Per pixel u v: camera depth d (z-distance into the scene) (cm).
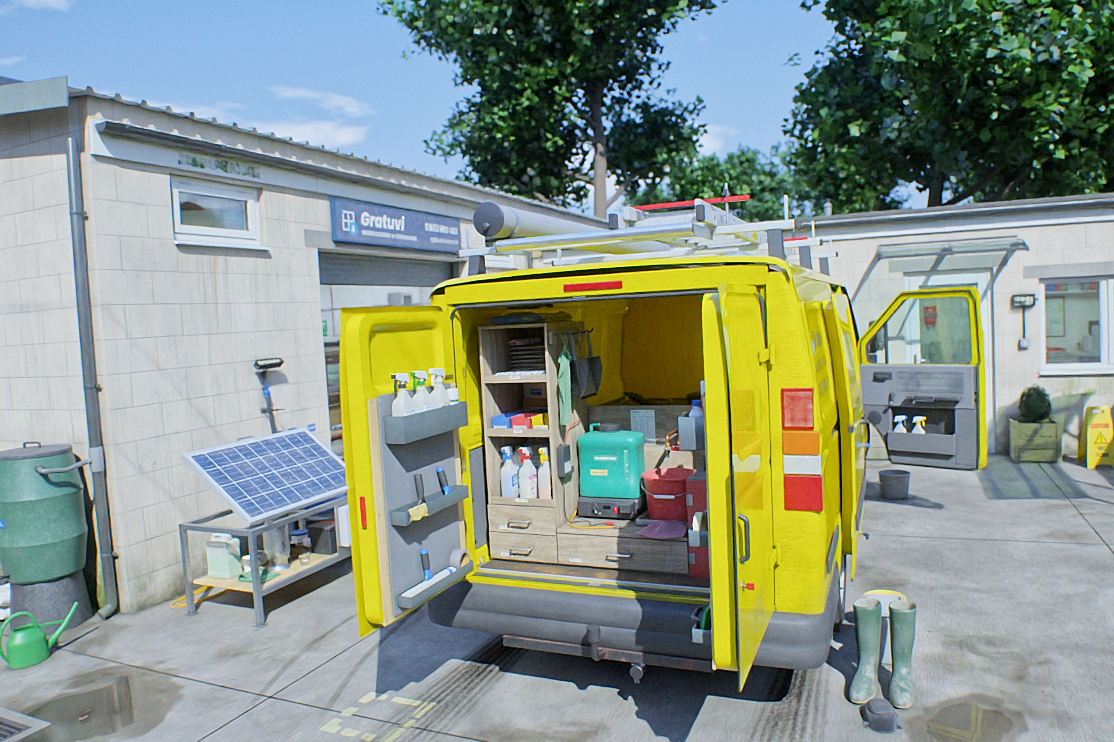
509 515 392.5
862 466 461.1
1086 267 808.5
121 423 495.2
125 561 494.3
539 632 355.9
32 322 513.3
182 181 550.1
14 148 508.4
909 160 1394.4
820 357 363.0
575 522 393.3
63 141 487.2
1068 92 1162.6
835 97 1506.9
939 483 740.4
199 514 550.6
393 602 311.7
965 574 492.2
